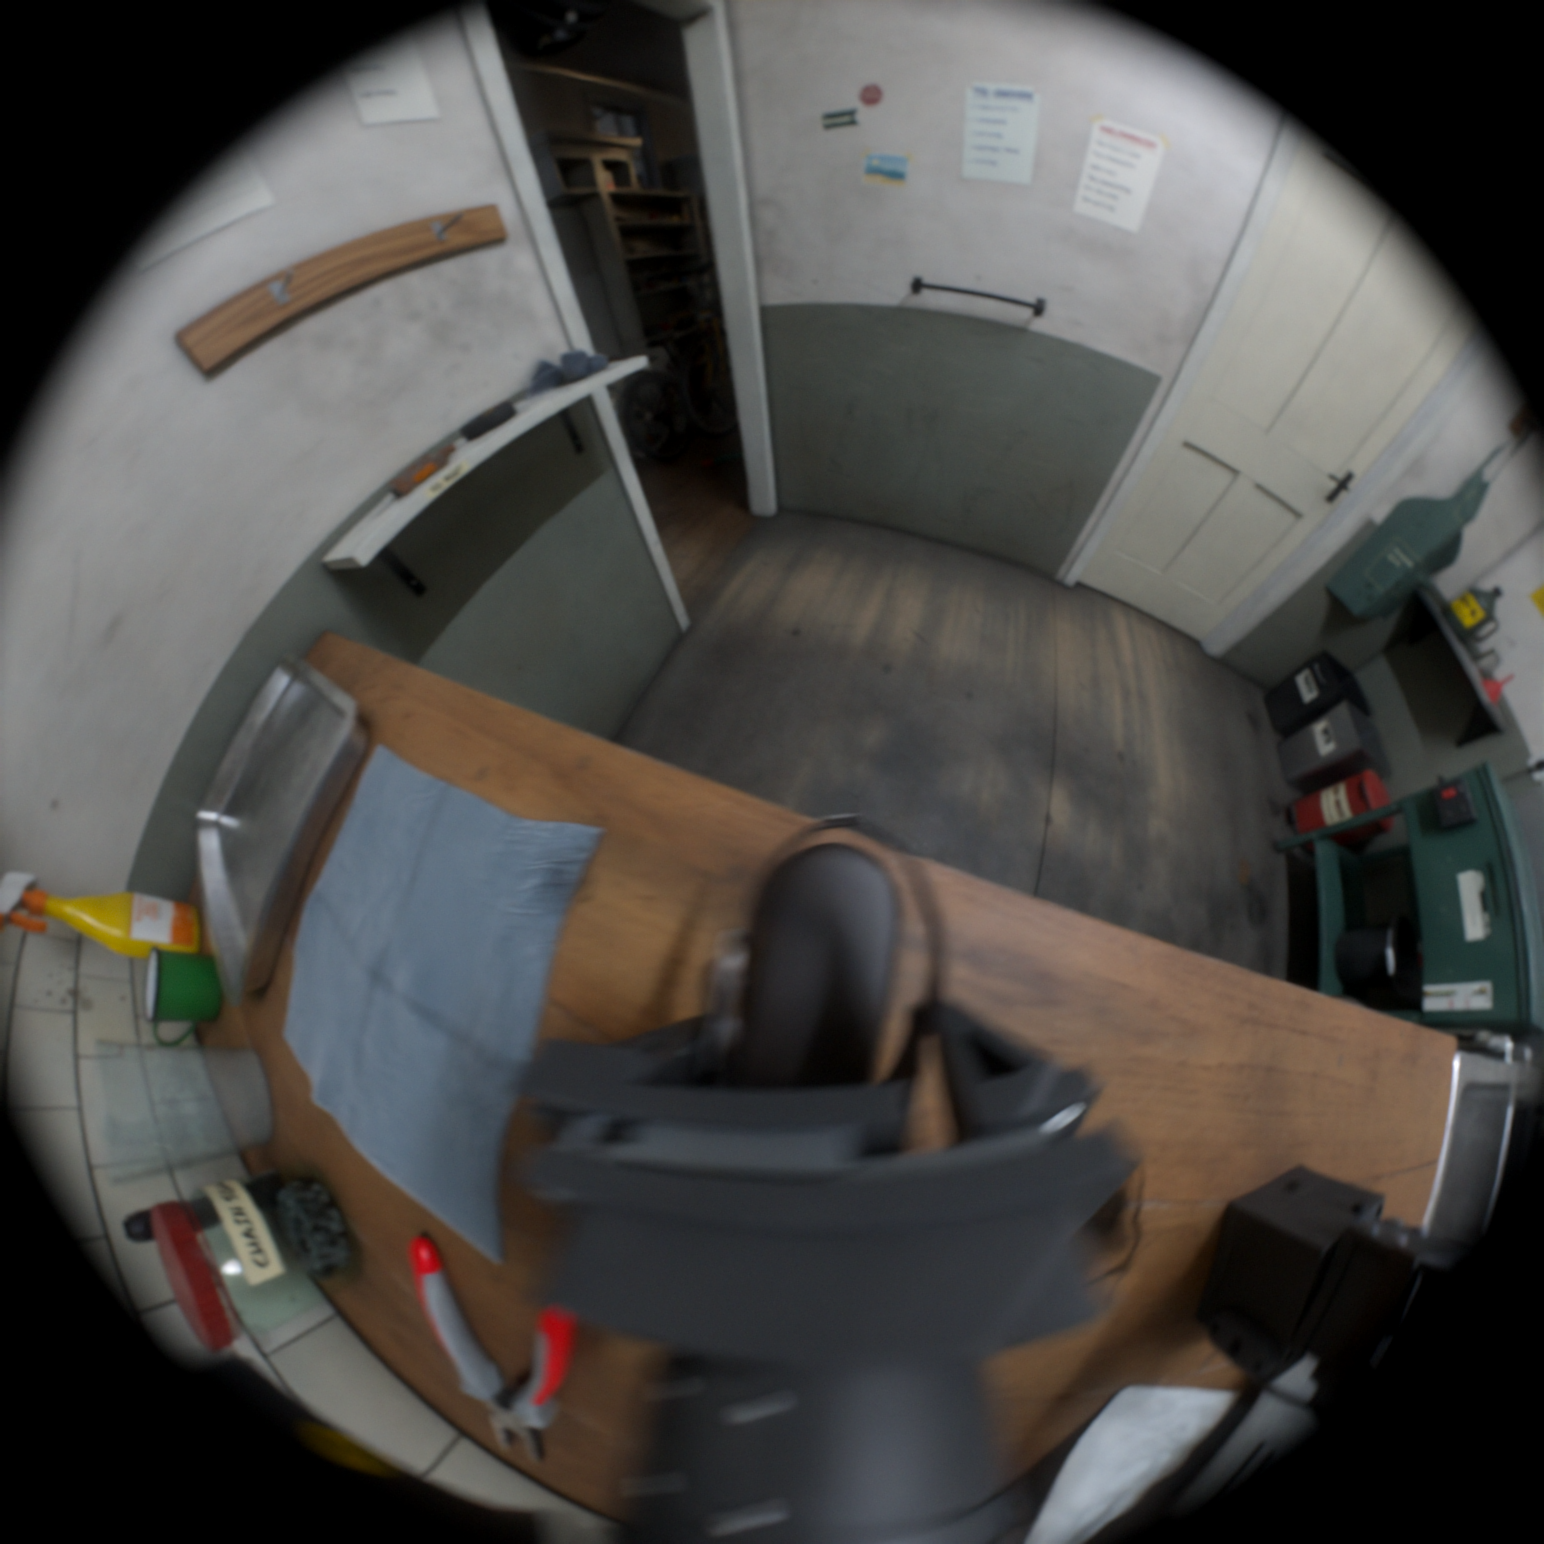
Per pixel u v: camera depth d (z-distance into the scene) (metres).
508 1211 0.113
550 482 0.656
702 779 0.202
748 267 0.693
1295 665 0.957
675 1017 0.157
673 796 0.199
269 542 0.233
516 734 0.226
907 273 0.631
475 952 0.171
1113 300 0.437
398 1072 0.141
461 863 0.192
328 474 0.266
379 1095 0.134
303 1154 0.105
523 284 0.319
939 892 0.170
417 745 0.235
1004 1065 0.075
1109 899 0.934
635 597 1.118
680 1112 0.054
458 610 0.600
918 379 0.970
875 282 0.690
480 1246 0.099
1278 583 0.786
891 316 0.786
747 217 0.535
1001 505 1.296
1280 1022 0.107
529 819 0.201
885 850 0.180
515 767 0.216
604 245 1.062
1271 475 0.550
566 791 0.206
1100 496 1.032
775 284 0.772
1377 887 0.521
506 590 0.689
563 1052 0.069
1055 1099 0.058
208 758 0.230
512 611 0.727
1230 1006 0.121
